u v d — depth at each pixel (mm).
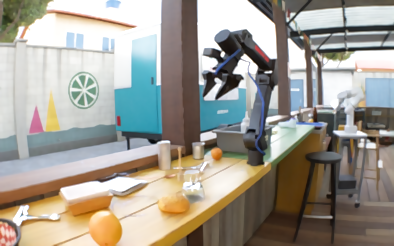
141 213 538
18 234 295
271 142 1419
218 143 1227
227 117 5963
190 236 1185
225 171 878
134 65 4836
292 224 2139
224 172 867
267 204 2310
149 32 4602
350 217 2065
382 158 4033
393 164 3538
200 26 4755
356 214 2098
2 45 4002
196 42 1185
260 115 930
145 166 937
